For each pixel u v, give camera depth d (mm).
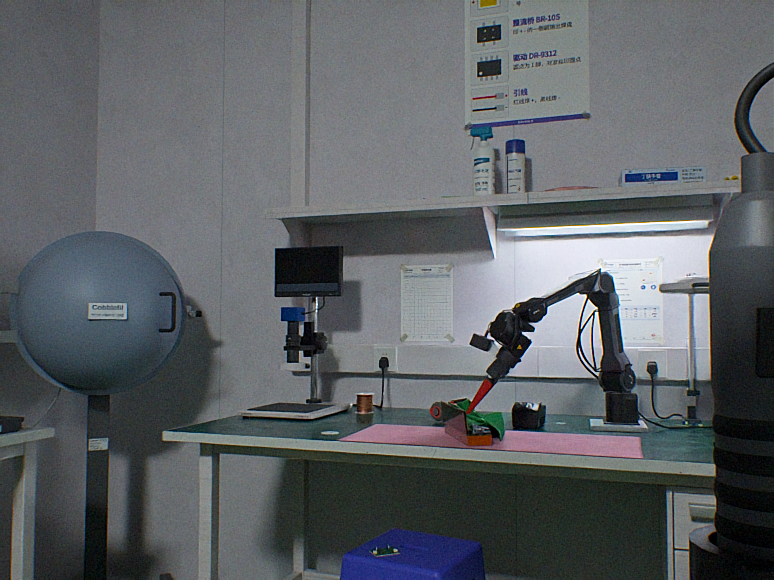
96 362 2174
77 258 2183
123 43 2922
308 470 2454
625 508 2192
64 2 2782
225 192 2726
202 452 1900
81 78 2863
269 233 2654
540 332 2303
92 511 2407
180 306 2411
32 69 2627
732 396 244
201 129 2775
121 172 2896
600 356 2199
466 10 2433
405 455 1636
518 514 2301
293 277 2354
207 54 2781
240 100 2721
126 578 2798
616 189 2004
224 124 2741
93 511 2409
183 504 2727
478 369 2325
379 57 2535
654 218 2011
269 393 2624
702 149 2164
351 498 2497
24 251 2581
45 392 2666
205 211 2752
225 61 2752
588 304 2256
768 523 234
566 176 2297
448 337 2404
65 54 2783
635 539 2179
